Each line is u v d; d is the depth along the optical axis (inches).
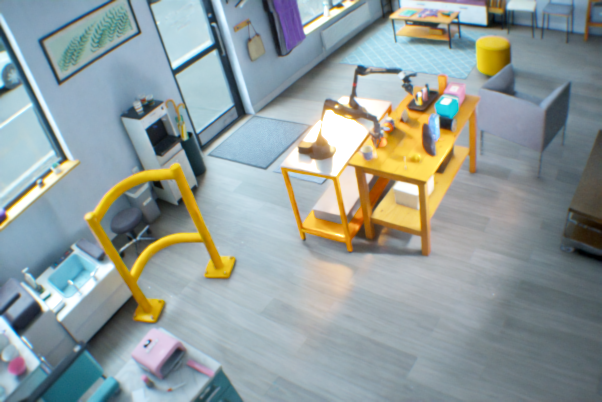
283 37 226.52
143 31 170.43
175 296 152.98
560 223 139.24
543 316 116.33
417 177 124.25
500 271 131.84
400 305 131.86
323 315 135.30
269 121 225.93
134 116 166.43
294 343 130.01
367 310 133.21
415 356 118.29
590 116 178.44
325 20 260.41
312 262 151.94
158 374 91.67
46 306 131.32
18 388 94.70
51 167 156.27
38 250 156.50
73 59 149.14
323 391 116.61
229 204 183.95
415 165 128.23
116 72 166.21
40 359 129.98
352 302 136.56
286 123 221.07
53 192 157.02
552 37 243.85
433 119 130.51
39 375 99.13
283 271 151.66
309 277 147.43
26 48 133.79
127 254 174.55
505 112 152.25
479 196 157.54
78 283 154.32
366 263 146.67
